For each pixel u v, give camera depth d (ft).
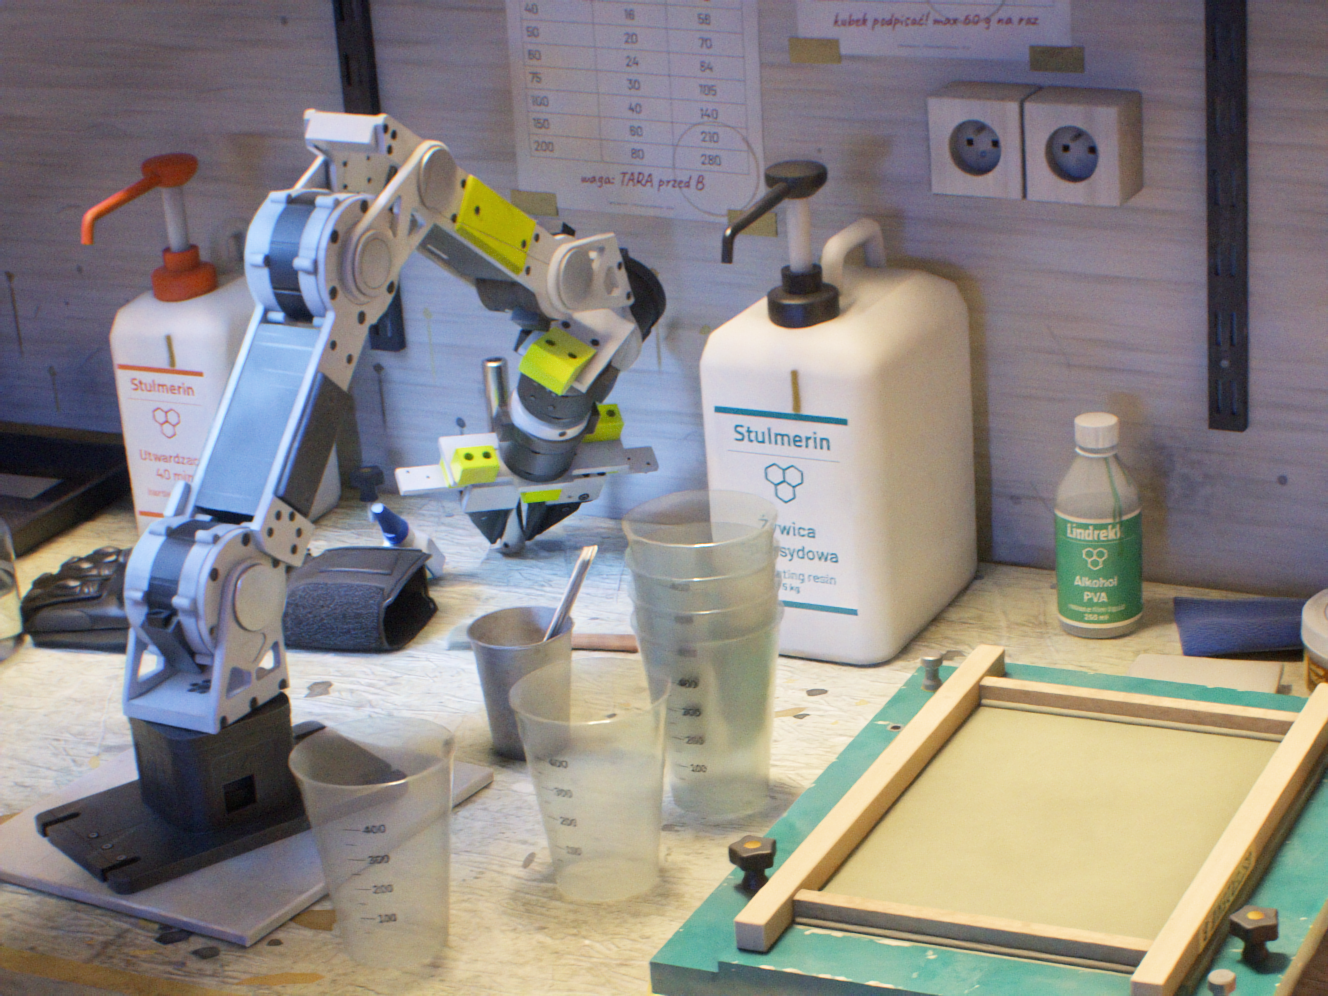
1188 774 6.174
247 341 6.549
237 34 8.027
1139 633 7.250
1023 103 7.039
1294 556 7.389
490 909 6.199
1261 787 5.969
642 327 7.565
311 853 6.391
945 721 6.347
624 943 6.042
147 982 6.003
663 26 7.499
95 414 8.757
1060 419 7.499
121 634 7.451
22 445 8.685
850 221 7.514
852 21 7.286
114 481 8.400
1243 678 6.842
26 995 6.089
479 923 6.148
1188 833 5.945
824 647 7.165
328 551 7.586
